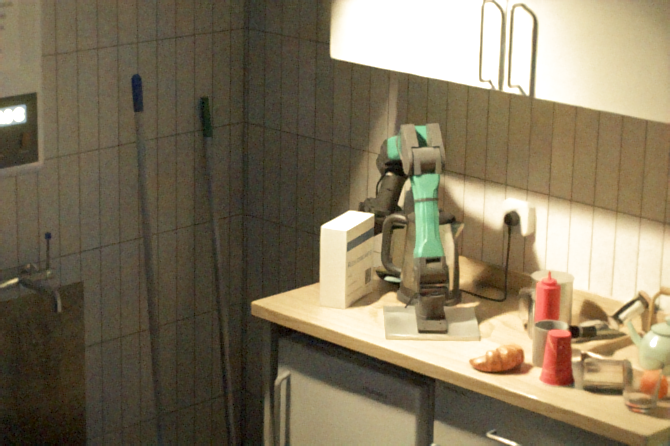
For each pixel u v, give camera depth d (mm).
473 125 4567
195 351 5219
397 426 4194
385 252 4514
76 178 4775
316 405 4379
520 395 3880
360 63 4366
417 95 4684
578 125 4333
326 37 4882
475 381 3966
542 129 4413
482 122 4544
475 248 4634
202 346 5236
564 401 3832
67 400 4900
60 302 4546
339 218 4452
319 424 4384
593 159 4319
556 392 3883
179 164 5030
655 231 4228
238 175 5204
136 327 5035
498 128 4511
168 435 5208
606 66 3853
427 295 4260
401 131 4323
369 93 4806
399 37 4260
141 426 5124
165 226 5038
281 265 5170
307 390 4393
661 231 4216
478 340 4195
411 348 4139
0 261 4649
